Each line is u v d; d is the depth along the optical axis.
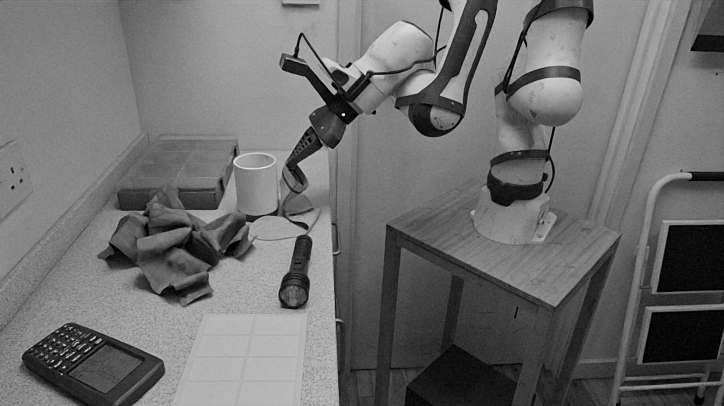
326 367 0.608
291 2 1.082
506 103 0.995
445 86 0.806
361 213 1.447
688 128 1.315
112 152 1.035
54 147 0.806
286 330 0.663
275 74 1.164
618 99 1.334
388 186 1.410
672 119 1.299
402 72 0.850
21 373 0.580
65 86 0.841
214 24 1.100
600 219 1.461
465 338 1.724
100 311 0.684
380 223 1.468
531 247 1.059
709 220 1.416
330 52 1.149
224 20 1.097
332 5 1.100
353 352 1.716
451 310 1.566
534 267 0.991
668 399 1.682
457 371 1.450
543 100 0.863
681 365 1.760
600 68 1.288
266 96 1.188
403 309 1.638
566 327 1.668
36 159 0.754
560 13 0.858
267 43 1.129
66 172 0.845
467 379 1.423
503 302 1.657
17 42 0.704
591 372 1.738
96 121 0.960
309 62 1.157
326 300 0.724
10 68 0.688
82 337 0.609
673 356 1.522
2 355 0.604
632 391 1.711
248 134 1.231
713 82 1.256
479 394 1.376
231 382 0.580
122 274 0.763
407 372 1.763
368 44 1.215
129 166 1.086
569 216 1.191
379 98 0.864
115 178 1.011
